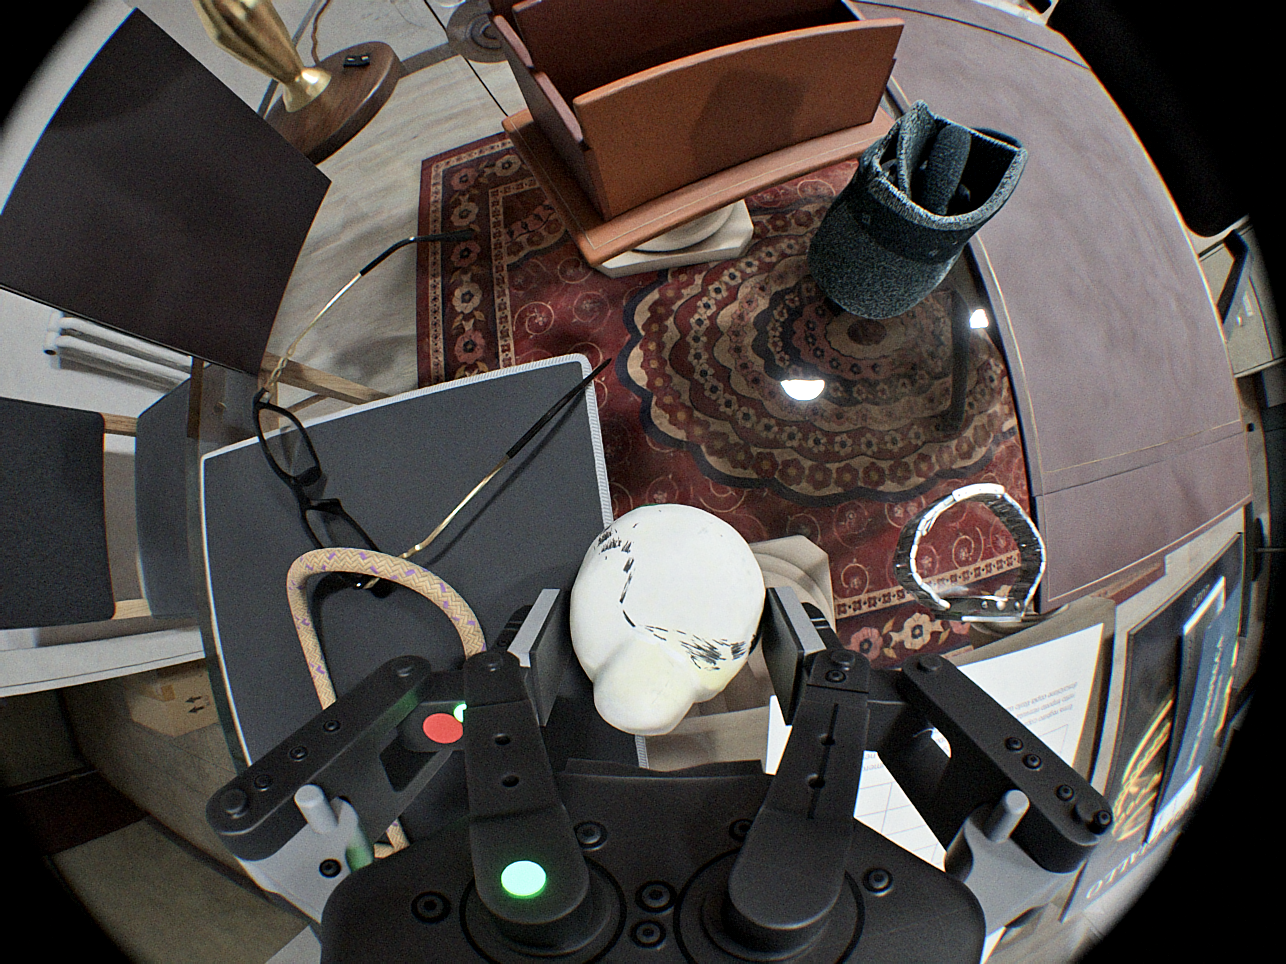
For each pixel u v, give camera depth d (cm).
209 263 18.6
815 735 5.7
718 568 11.7
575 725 19.0
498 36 15.5
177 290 17.1
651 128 15.8
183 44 66.3
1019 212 17.5
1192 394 13.6
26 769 81.7
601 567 12.0
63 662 45.9
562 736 19.1
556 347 101.8
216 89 13.8
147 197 13.0
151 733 119.8
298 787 5.0
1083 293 16.3
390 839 18.2
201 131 14.4
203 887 86.4
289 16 80.3
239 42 15.8
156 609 60.8
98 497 54.3
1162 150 22.5
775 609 11.3
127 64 7.7
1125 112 25.5
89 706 135.6
